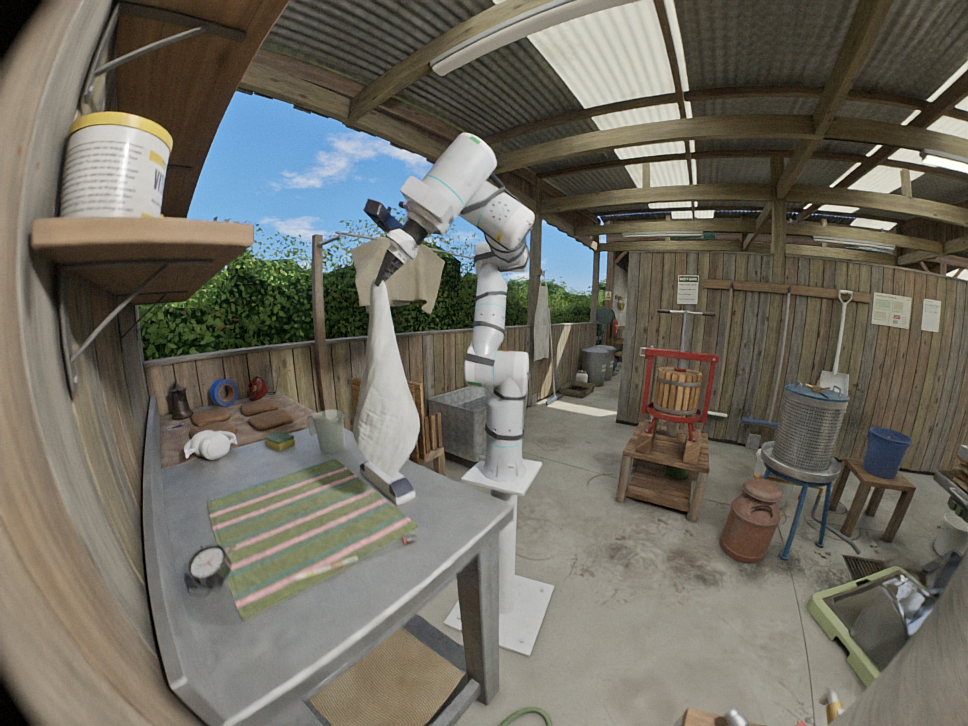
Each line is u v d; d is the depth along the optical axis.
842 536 1.220
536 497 2.100
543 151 2.233
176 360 1.036
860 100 1.077
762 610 1.044
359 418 0.575
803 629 0.880
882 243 2.478
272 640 0.291
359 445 0.576
